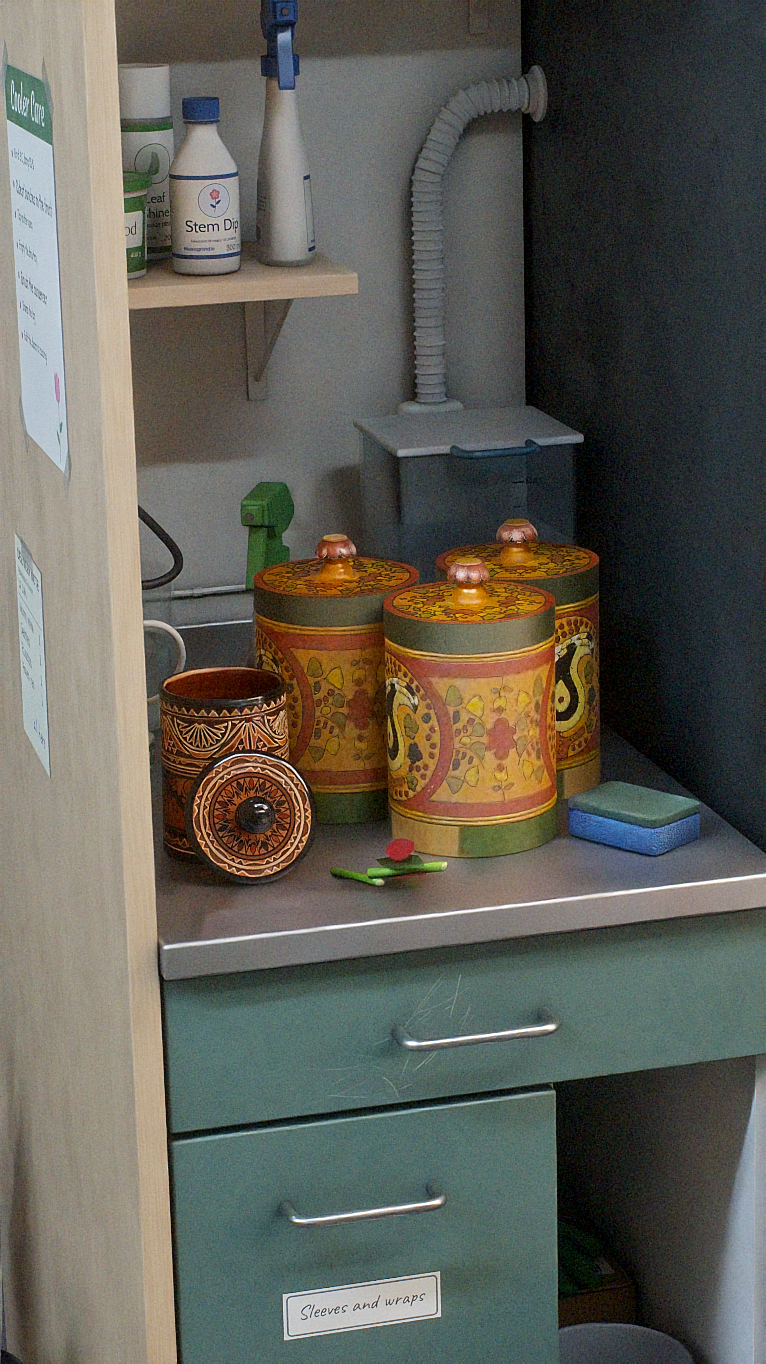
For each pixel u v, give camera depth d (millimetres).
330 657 2662
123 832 2414
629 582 2890
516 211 3063
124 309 2311
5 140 2632
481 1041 2500
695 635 2740
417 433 2921
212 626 3075
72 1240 2863
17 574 2791
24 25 2487
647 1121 2918
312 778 2695
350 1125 2531
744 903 2557
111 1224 2640
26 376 2637
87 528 2430
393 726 2624
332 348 3049
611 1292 2966
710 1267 2791
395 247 3040
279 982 2483
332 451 3075
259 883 2558
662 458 2776
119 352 2318
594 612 2740
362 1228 2557
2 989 3159
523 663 2580
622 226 2818
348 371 3059
